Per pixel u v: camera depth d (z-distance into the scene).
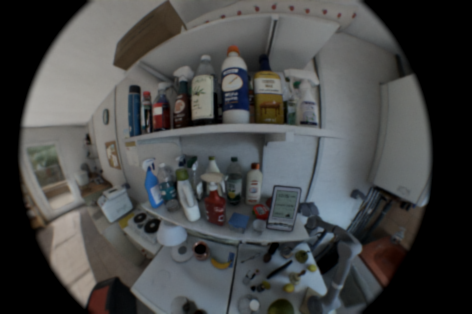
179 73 0.253
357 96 0.258
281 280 0.288
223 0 0.176
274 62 0.292
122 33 0.198
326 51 0.245
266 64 0.197
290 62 0.268
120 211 0.663
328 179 0.426
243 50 0.247
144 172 0.765
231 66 0.189
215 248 0.563
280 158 0.478
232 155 0.532
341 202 0.424
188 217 0.359
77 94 0.400
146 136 0.273
